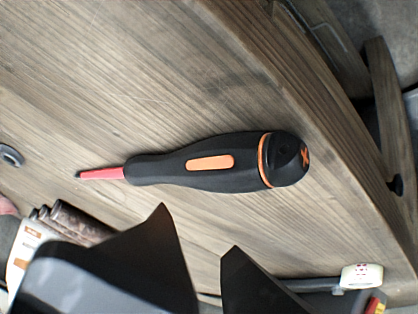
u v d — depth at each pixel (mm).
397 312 990
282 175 142
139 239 66
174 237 86
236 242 326
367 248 274
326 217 233
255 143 149
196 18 115
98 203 328
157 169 192
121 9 117
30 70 161
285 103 144
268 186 152
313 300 415
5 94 188
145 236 70
